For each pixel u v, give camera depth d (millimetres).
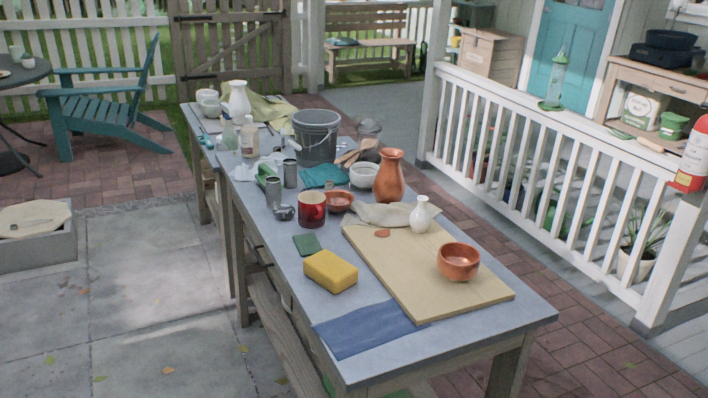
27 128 4507
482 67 6077
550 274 2915
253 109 2737
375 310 1281
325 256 1401
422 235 1573
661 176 2297
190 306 2548
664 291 2349
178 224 3217
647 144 2338
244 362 2242
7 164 3752
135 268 2801
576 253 2844
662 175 2292
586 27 5277
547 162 4337
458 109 5498
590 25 5218
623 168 4293
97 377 2134
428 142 4006
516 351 1391
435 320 1256
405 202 1795
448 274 1337
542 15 5756
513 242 3203
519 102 2984
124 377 2142
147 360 2229
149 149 4100
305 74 5743
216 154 2089
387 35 8897
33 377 2122
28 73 3483
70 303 2529
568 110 5633
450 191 3784
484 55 6010
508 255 3068
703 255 3163
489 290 1348
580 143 2682
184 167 3948
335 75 6080
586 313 2629
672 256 2286
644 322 2472
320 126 1911
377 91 5962
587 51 5306
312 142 1950
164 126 4564
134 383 2117
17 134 3932
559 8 5530
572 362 2324
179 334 2375
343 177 1923
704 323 2602
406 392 1807
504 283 1378
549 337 2461
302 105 5382
